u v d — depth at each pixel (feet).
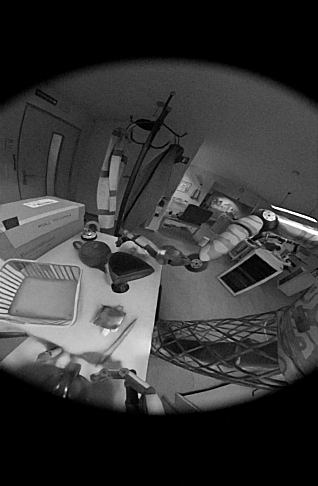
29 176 2.572
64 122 1.886
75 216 0.974
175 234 8.702
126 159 1.665
